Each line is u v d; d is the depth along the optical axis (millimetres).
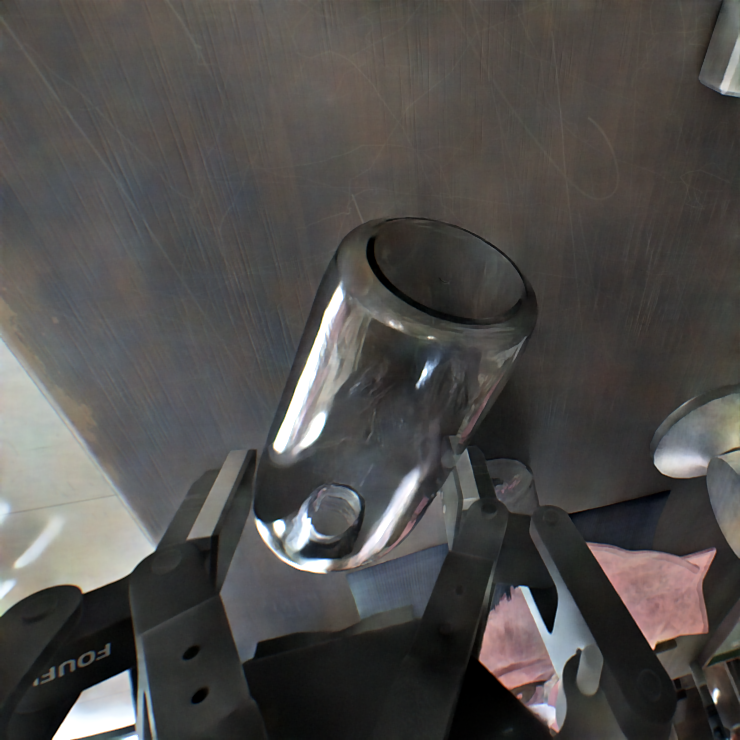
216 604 98
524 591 140
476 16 123
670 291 200
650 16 134
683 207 176
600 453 257
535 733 90
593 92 143
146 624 97
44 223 124
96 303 140
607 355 212
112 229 129
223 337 157
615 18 132
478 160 145
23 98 109
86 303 139
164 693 83
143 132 118
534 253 171
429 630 99
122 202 126
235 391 171
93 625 100
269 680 91
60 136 115
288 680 92
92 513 1238
